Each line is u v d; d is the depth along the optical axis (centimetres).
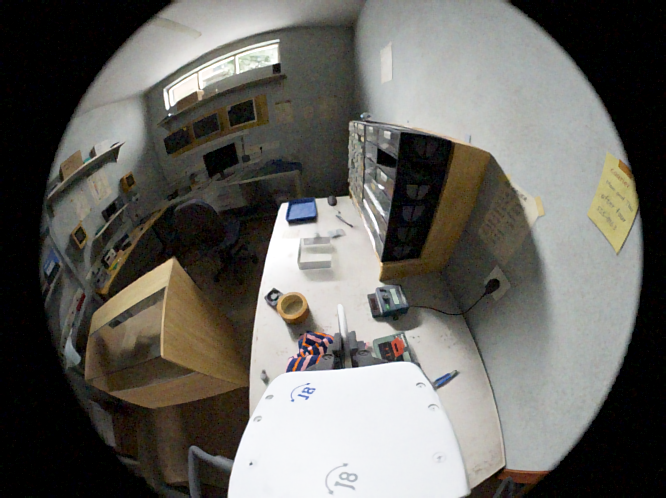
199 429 52.6
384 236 57.5
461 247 54.3
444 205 43.9
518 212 27.9
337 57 116.3
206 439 48.3
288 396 7.1
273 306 57.6
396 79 64.7
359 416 5.3
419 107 57.4
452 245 56.8
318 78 135.7
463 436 21.8
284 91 141.4
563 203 13.8
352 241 82.1
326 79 137.8
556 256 17.5
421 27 23.8
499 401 25.8
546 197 18.3
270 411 5.8
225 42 61.2
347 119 179.1
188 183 184.8
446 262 63.7
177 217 86.7
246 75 112.9
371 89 103.2
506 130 23.3
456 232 52.2
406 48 41.8
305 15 53.3
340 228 89.7
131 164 90.8
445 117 44.7
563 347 11.4
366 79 105.9
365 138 56.8
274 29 69.5
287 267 71.3
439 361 41.6
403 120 75.0
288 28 74.0
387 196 46.2
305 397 6.9
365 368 9.6
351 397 6.7
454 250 58.6
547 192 17.7
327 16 59.0
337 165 223.6
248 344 113.2
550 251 19.2
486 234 41.1
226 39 56.2
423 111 55.9
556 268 17.5
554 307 17.0
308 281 66.0
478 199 42.2
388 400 6.1
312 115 170.1
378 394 6.7
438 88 40.4
